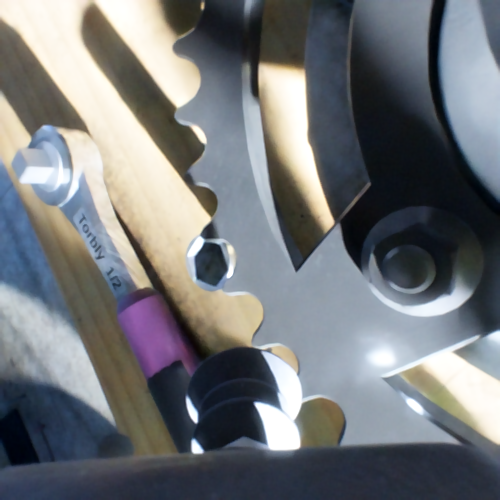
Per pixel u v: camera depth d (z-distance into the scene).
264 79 0.175
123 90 0.222
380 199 0.083
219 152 0.103
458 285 0.075
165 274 0.228
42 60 0.255
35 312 2.001
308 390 0.100
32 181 0.226
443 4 0.074
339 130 0.093
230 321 0.207
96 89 0.233
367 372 0.091
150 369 0.203
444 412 0.088
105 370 0.273
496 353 0.083
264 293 0.102
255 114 0.100
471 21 0.070
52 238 0.282
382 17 0.078
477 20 0.069
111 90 0.227
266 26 0.171
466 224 0.075
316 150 0.097
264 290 0.102
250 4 0.093
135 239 0.237
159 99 0.209
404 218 0.079
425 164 0.078
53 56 0.249
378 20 0.078
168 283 0.228
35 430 2.153
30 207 0.290
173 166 0.211
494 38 0.068
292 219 0.178
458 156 0.077
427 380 0.158
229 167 0.102
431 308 0.079
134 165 0.227
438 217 0.076
